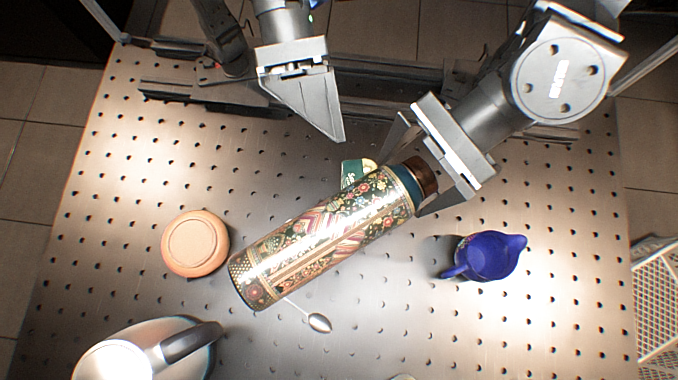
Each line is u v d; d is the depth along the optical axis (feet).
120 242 2.650
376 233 1.376
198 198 2.744
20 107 5.695
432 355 2.451
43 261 2.608
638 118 5.691
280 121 2.922
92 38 5.284
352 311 2.528
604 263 2.623
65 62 5.923
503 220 2.709
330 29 6.112
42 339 2.461
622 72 5.922
